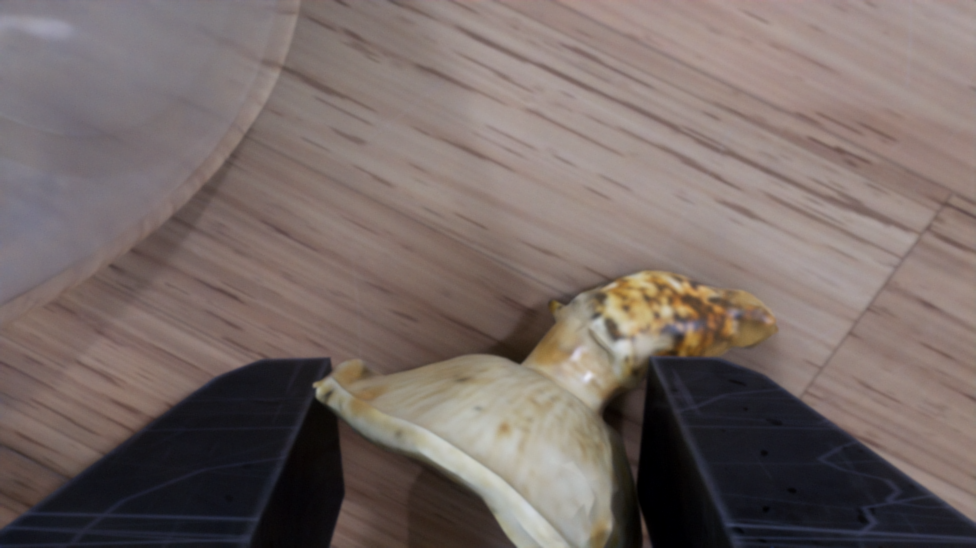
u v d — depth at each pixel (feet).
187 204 0.411
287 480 0.250
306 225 0.399
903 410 0.363
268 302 0.422
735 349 0.371
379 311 0.408
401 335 0.410
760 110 0.330
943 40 0.305
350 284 0.406
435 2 0.344
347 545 0.473
